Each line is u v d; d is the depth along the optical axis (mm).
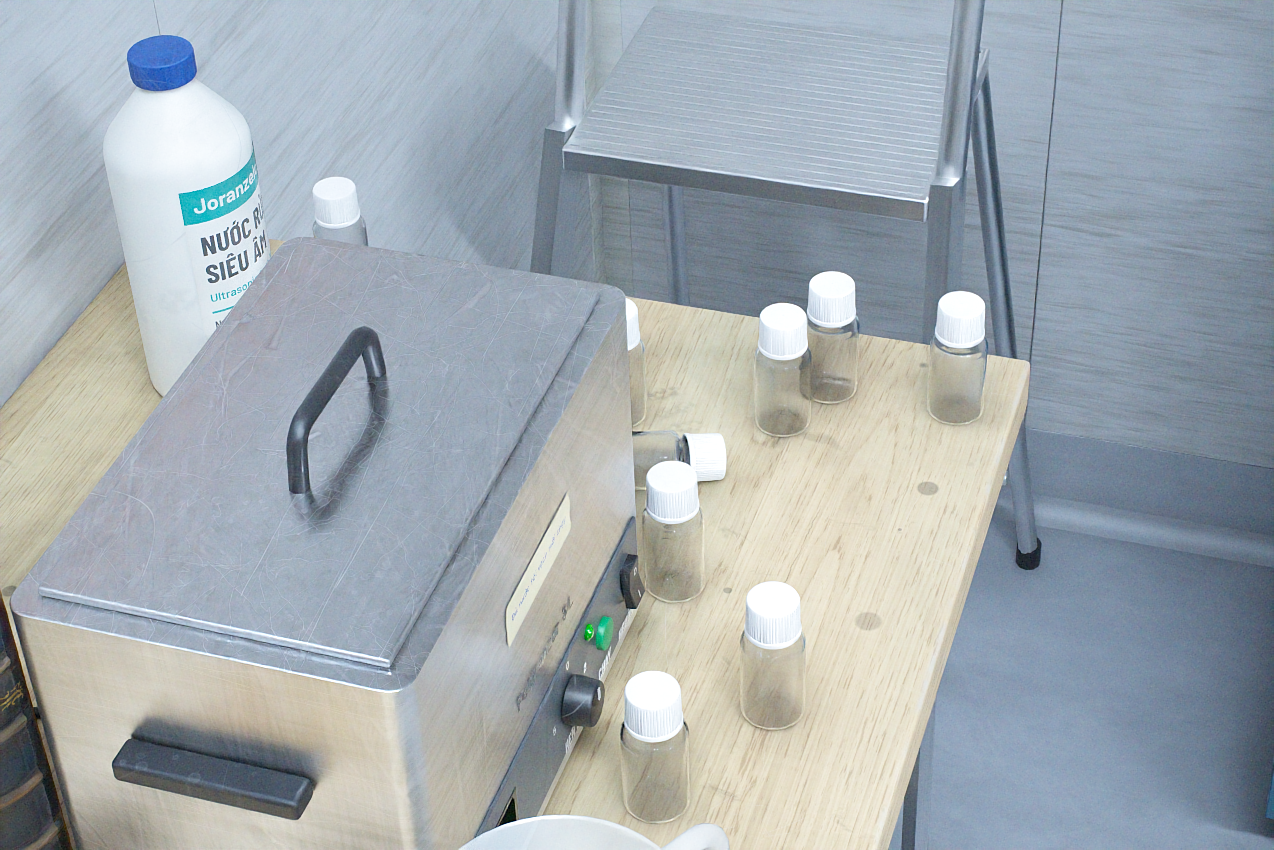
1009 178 2485
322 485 1067
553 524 1126
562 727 1196
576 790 1226
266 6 1772
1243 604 2613
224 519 1051
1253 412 2571
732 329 1535
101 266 1598
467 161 2239
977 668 2550
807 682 1281
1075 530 2718
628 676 1290
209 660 994
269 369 1137
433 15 2094
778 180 1892
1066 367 2612
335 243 1228
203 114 1383
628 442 1232
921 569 1349
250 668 989
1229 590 2632
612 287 1189
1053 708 2500
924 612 1321
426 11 2077
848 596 1333
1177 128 2387
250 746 1022
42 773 1086
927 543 1366
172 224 1396
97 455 1456
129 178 1383
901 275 2605
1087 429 2656
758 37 2069
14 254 1489
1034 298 2569
